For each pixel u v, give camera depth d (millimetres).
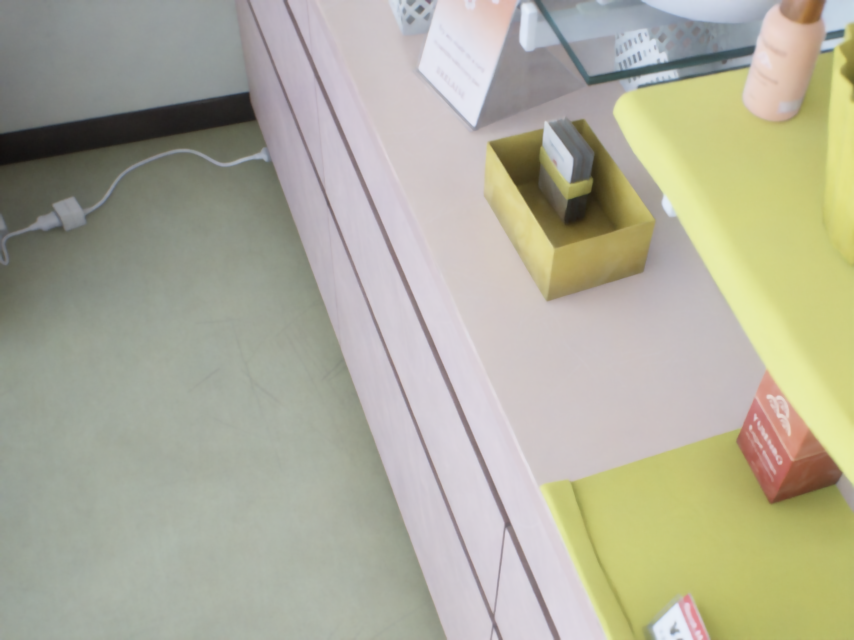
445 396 1018
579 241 803
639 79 971
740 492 754
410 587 1486
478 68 929
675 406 794
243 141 1984
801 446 692
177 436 1590
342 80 1099
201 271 1786
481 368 797
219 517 1518
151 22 1794
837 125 508
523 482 827
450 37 947
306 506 1544
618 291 857
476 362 806
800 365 511
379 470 1594
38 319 1690
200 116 1965
